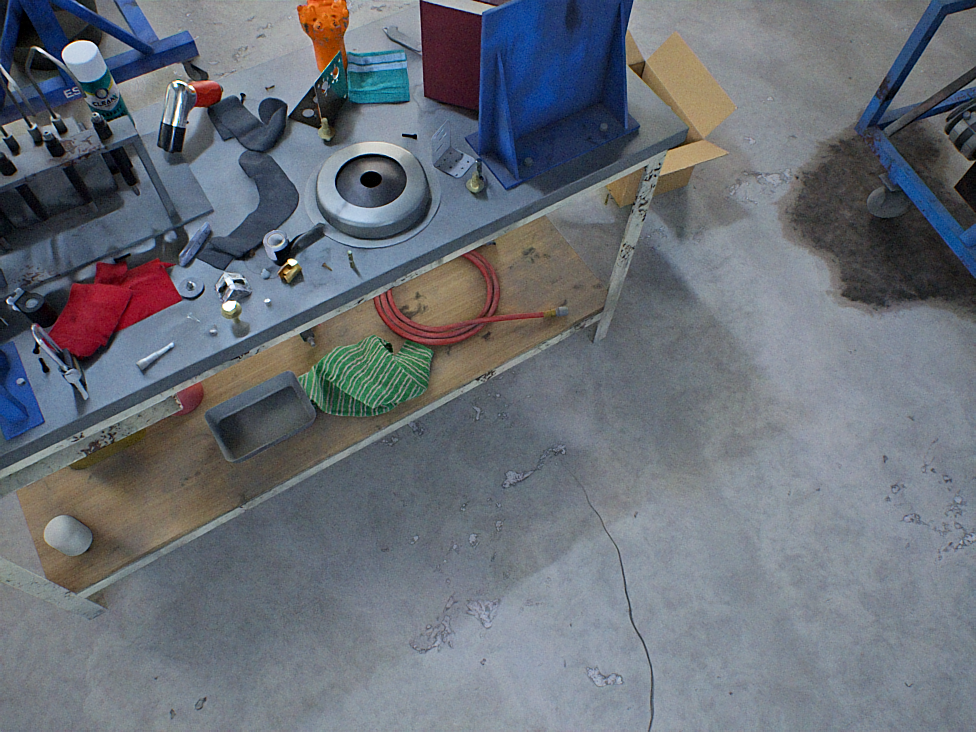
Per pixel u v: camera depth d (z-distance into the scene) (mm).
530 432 2147
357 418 1936
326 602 1913
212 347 1283
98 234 1378
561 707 1812
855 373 2263
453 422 2155
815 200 2576
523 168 1478
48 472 1357
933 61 2919
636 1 3043
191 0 2978
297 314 1320
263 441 1896
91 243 1368
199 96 1466
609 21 1392
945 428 2185
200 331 1297
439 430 2142
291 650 1858
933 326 2348
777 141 2700
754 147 2684
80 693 1801
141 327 1298
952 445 2160
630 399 2203
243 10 2958
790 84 2839
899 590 1963
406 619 1899
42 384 1242
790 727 1804
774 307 2367
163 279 1337
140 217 1399
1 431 1202
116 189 1419
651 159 1611
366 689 1820
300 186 1453
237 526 1999
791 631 1908
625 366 2255
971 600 1956
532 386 2215
